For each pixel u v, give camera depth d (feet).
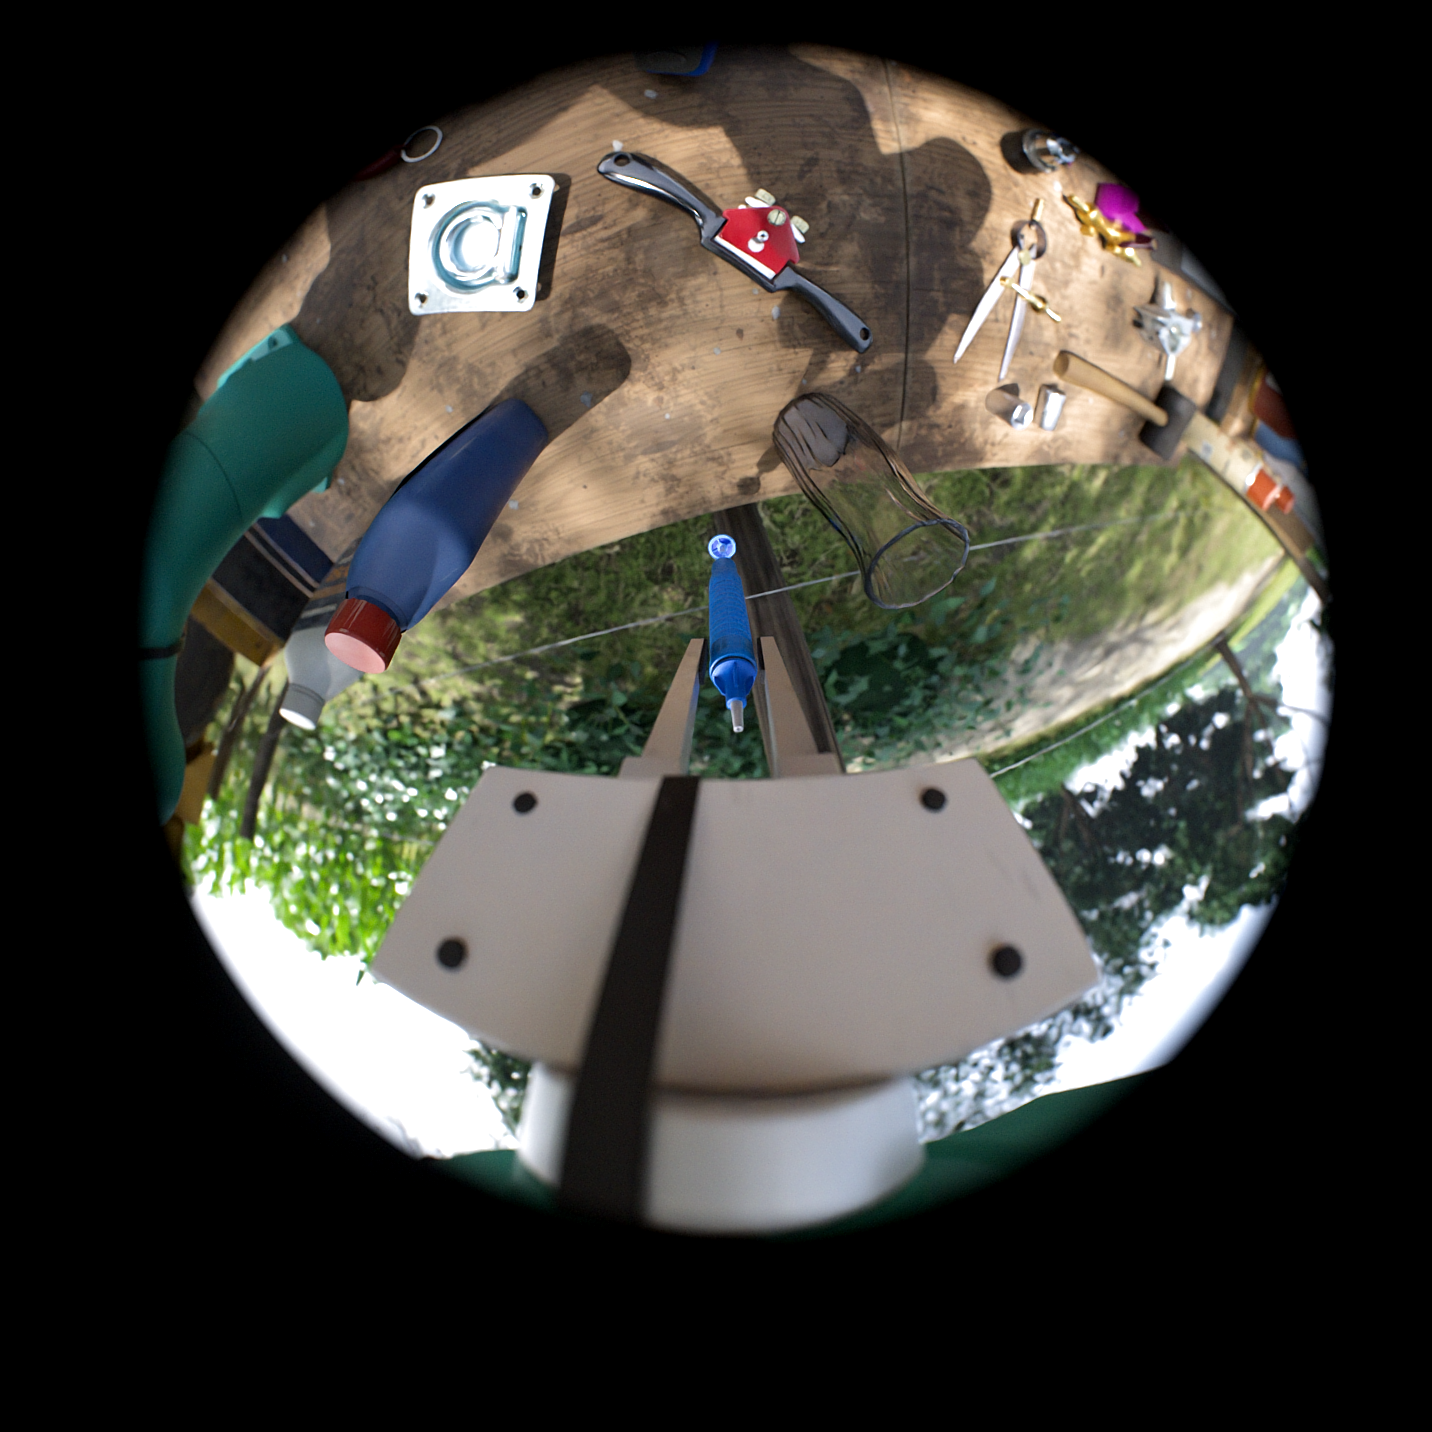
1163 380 0.542
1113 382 0.594
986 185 0.256
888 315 0.635
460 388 0.620
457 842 0.176
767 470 1.036
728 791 0.233
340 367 0.400
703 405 0.834
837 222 0.434
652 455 0.938
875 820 0.200
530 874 0.166
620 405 0.793
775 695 0.409
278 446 0.319
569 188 0.302
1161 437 0.672
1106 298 0.395
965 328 0.636
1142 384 0.605
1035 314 0.543
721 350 0.711
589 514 1.065
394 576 0.383
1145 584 6.337
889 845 0.182
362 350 0.404
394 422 0.610
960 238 0.415
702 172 0.326
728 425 0.894
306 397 0.348
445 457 0.449
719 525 1.850
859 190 0.356
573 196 0.322
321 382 0.374
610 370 0.707
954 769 0.229
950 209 0.351
